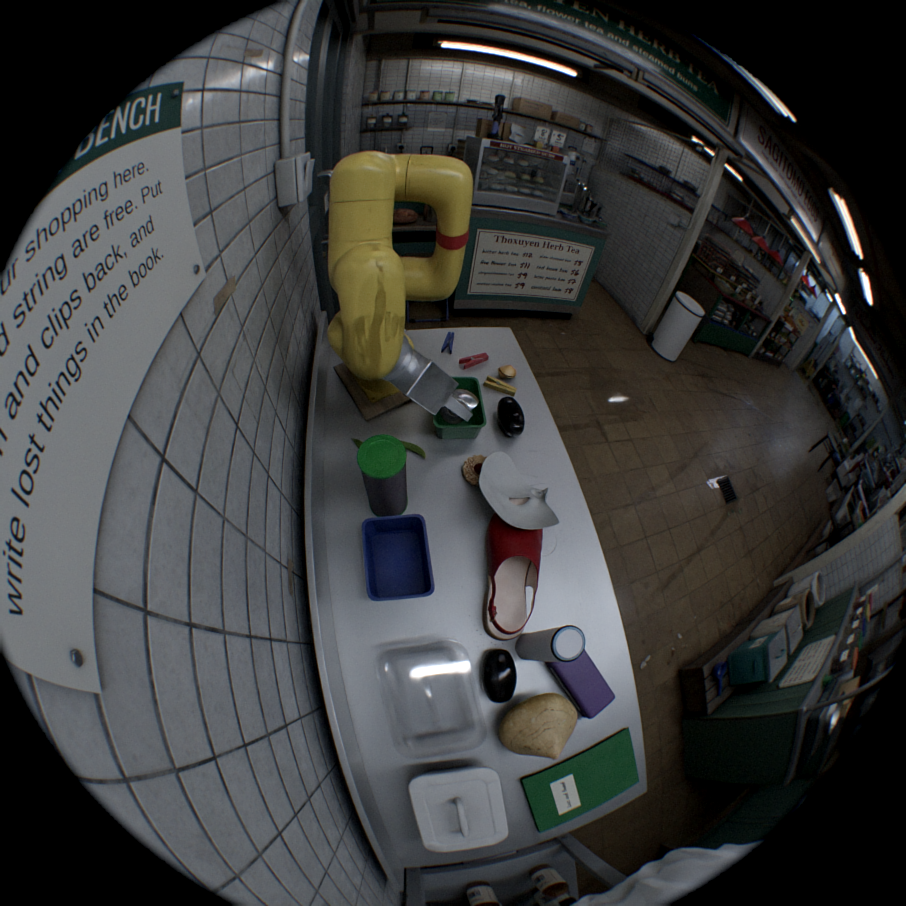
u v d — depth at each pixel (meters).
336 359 0.747
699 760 0.715
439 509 0.582
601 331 2.432
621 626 0.493
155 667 0.094
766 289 2.272
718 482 1.777
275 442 0.414
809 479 2.022
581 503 0.615
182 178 0.097
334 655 0.409
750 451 2.009
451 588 0.513
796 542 1.577
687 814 0.540
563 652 0.331
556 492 0.622
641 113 1.395
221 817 0.057
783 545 1.554
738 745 0.525
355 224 0.286
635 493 1.658
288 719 0.239
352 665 0.430
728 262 2.082
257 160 0.217
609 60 0.329
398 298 0.338
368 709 0.395
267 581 0.312
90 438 0.078
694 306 1.920
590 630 0.489
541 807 0.293
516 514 0.550
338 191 0.257
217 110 0.081
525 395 0.742
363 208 0.274
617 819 0.670
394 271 0.314
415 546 0.543
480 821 0.249
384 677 0.427
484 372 0.765
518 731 0.337
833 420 3.319
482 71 1.247
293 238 0.463
